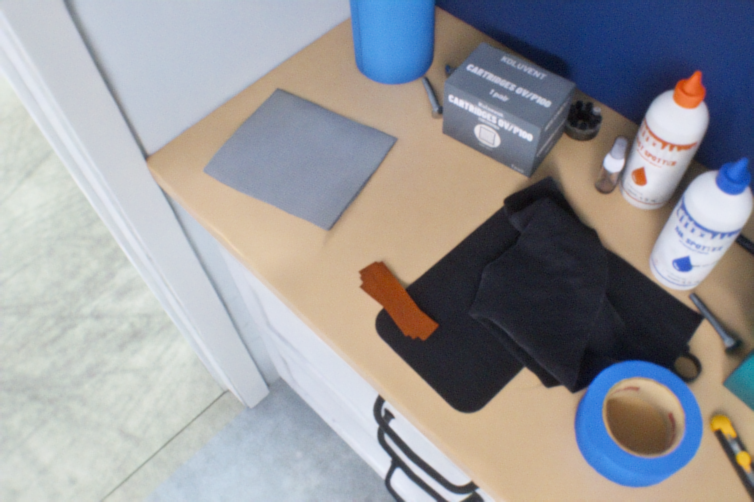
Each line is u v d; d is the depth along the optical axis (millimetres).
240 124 917
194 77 876
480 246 789
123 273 1859
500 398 692
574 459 654
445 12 1022
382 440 880
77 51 708
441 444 675
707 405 675
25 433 1619
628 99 865
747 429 659
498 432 673
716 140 799
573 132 862
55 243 1925
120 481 1547
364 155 868
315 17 978
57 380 1693
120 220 950
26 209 1999
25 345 1751
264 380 1619
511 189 835
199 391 1662
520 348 709
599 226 800
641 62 810
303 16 958
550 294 720
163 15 780
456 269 774
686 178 832
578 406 675
